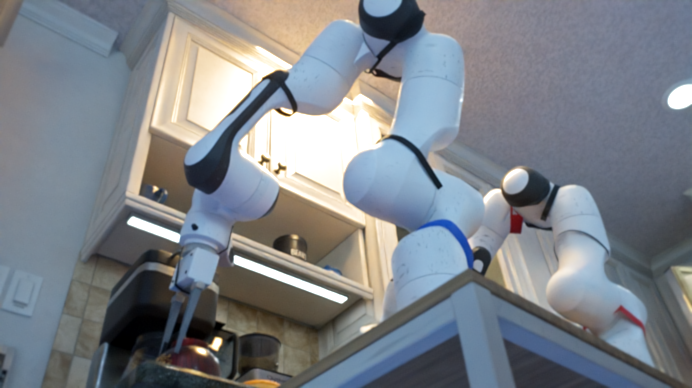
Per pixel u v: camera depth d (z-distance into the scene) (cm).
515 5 222.0
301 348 196.2
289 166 199.8
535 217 149.7
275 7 215.8
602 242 133.0
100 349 123.6
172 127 173.4
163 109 175.6
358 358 64.6
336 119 235.7
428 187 94.7
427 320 59.2
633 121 269.1
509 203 148.4
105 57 216.2
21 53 192.8
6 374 133.7
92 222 170.4
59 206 170.1
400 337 61.1
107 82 210.0
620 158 286.1
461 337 54.9
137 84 199.0
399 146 95.2
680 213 320.6
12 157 169.4
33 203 165.5
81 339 151.6
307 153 209.1
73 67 203.8
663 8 227.3
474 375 52.0
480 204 100.3
